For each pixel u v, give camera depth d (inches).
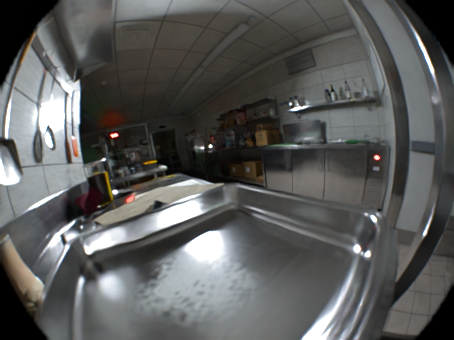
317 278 3.49
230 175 139.62
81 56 10.18
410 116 17.21
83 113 82.20
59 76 7.16
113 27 24.88
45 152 7.34
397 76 15.70
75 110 16.13
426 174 15.61
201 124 206.39
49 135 7.68
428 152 14.00
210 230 7.78
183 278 4.45
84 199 12.56
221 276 4.48
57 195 8.48
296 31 51.94
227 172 151.55
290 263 4.53
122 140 178.78
